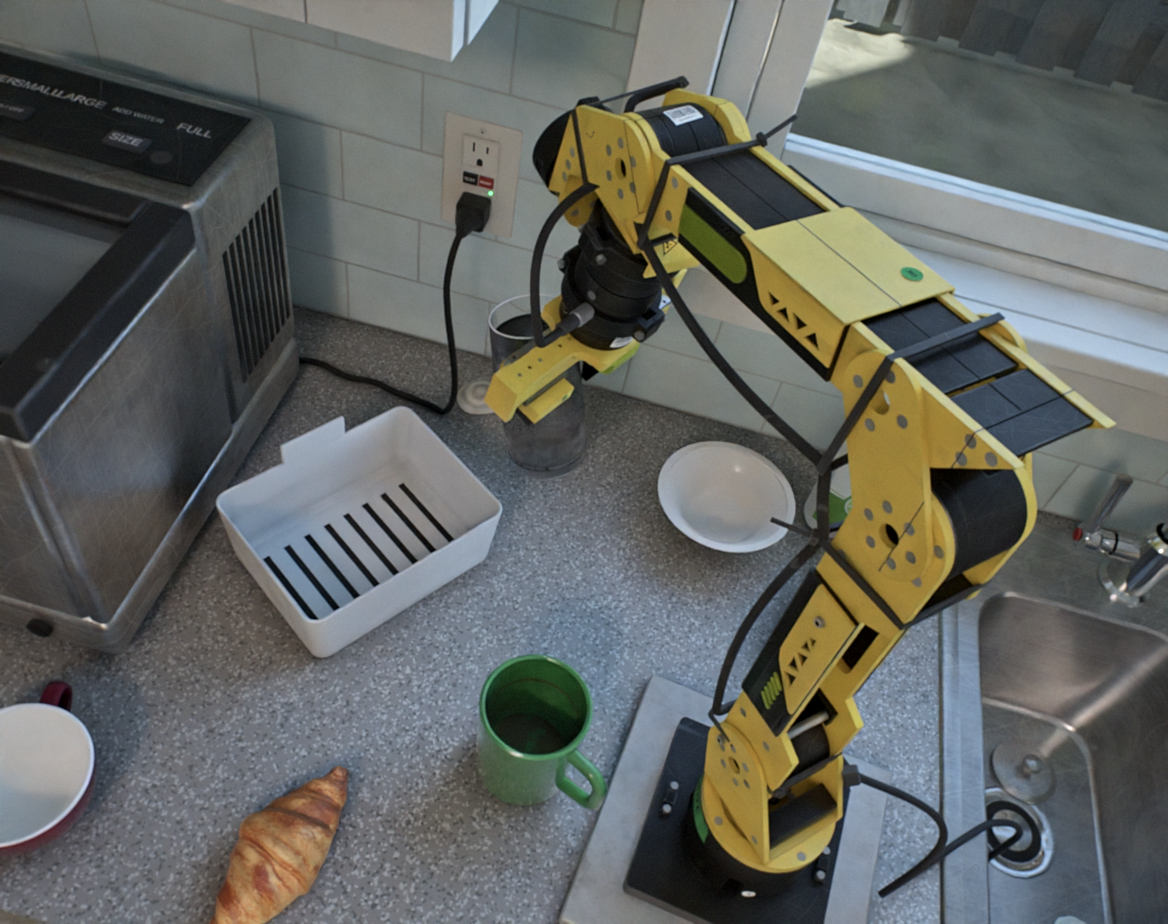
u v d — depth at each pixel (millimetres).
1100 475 982
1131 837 951
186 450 777
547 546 913
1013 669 1035
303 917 684
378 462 922
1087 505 1016
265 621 822
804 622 523
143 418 695
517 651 839
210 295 751
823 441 1035
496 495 941
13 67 753
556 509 941
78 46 887
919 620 467
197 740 750
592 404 1036
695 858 712
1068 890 954
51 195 670
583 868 719
